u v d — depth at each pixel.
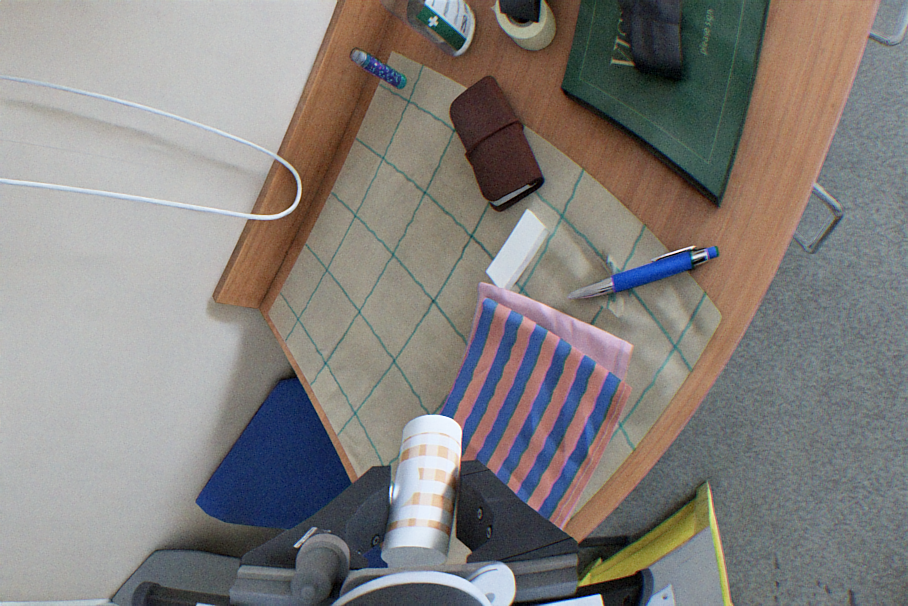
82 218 0.505
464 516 0.147
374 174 0.416
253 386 0.725
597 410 0.183
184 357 0.660
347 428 0.437
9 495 0.813
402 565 0.171
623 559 0.421
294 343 0.529
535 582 0.082
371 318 0.420
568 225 0.214
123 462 0.797
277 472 0.821
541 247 0.240
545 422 0.225
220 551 1.136
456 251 0.324
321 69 0.405
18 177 0.464
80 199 0.490
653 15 0.076
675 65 0.075
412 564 0.167
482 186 0.274
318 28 0.388
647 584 0.051
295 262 0.537
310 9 0.374
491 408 0.275
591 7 0.130
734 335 0.074
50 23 0.368
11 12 0.356
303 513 0.889
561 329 0.220
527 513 0.110
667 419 0.126
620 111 0.139
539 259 0.243
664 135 0.107
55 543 0.956
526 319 0.249
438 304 0.343
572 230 0.210
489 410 0.277
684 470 0.366
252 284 0.575
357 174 0.439
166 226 0.525
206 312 0.614
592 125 0.176
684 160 0.095
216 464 0.851
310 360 0.501
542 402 0.230
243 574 0.143
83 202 0.493
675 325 0.124
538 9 0.179
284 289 0.553
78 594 1.179
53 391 0.663
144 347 0.636
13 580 1.062
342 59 0.397
